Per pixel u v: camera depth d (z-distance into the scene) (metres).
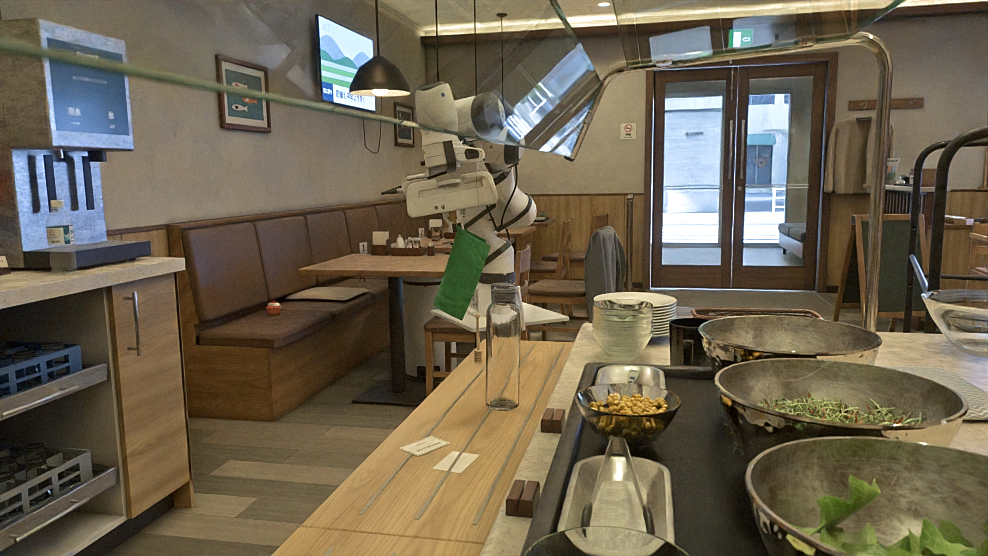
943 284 5.091
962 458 0.567
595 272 4.335
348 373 4.285
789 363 0.846
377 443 3.162
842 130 6.425
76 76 2.163
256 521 2.470
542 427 1.032
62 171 2.293
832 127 6.566
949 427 0.644
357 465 2.927
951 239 5.040
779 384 0.844
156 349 2.379
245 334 3.436
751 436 0.701
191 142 3.606
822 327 1.058
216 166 3.814
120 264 2.293
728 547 0.627
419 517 0.888
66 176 2.308
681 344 1.249
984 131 1.891
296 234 4.405
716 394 1.051
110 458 2.254
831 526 0.545
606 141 7.022
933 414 0.742
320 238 4.709
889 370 0.798
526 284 3.634
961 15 6.240
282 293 4.174
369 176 5.881
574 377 1.307
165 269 2.365
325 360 3.997
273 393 3.449
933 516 0.572
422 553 0.806
